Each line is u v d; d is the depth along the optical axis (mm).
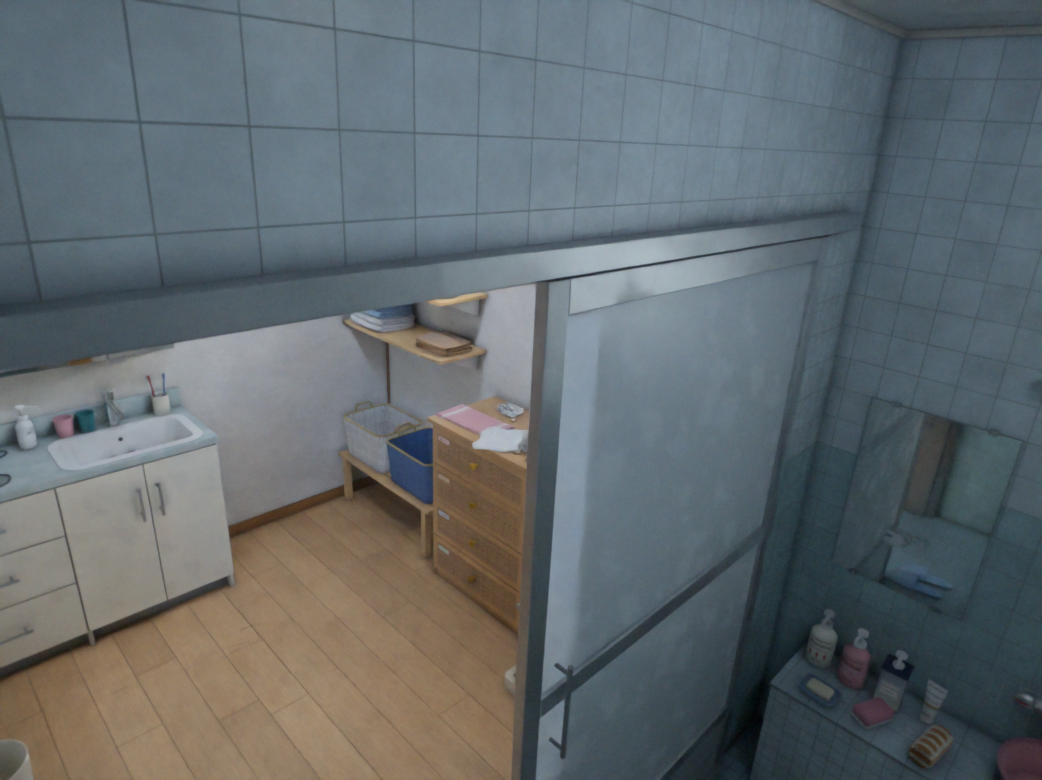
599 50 1026
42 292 605
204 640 2963
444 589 3388
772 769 2366
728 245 1389
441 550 3371
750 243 1456
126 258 647
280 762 2422
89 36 577
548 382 1107
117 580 2873
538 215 1033
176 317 653
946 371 1973
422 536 3582
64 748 2416
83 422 2930
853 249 2040
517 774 1419
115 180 622
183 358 3254
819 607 2435
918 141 1892
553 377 1112
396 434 3789
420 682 2812
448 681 2826
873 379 2126
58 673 2737
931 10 1571
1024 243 1771
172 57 626
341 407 3993
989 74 1743
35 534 2593
